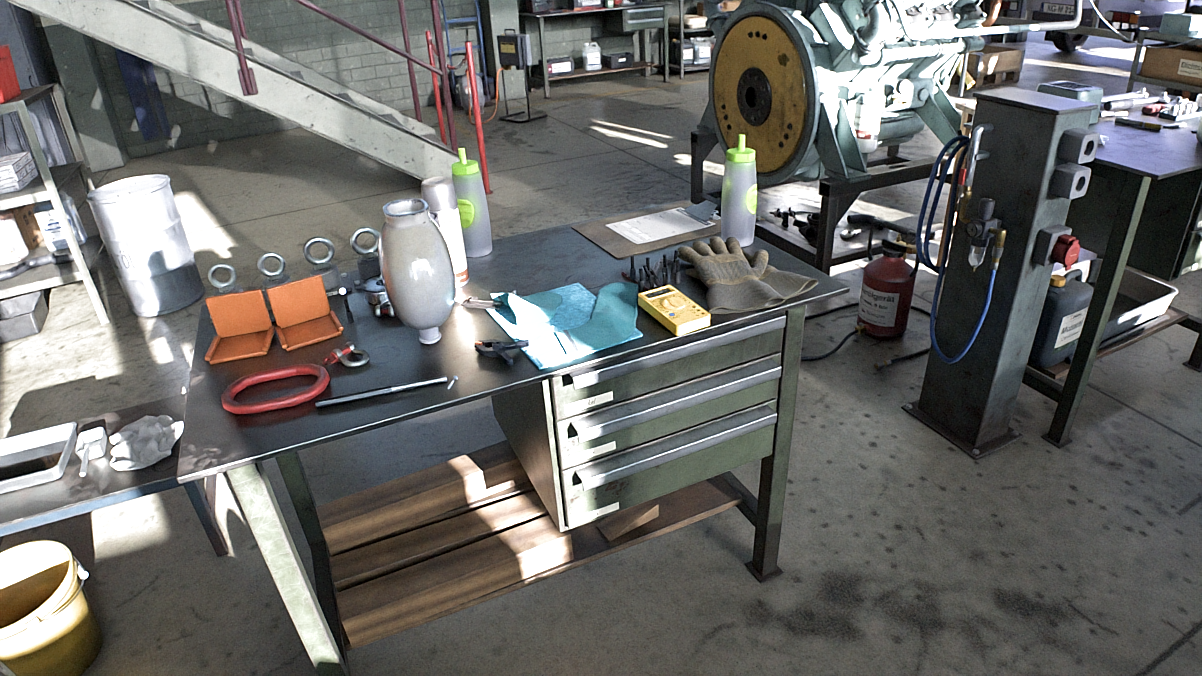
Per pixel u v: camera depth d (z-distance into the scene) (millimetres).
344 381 1089
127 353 2898
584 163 5019
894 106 3059
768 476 1539
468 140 5881
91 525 1954
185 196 5027
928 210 3834
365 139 4110
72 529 1940
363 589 1384
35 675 1412
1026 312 1845
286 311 1235
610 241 1527
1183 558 1608
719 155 5014
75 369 2800
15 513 1569
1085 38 9052
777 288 1277
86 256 3218
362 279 1416
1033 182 1656
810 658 1481
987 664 1424
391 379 1086
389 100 7221
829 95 2779
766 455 1466
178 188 5250
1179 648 1394
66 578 1441
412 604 1378
